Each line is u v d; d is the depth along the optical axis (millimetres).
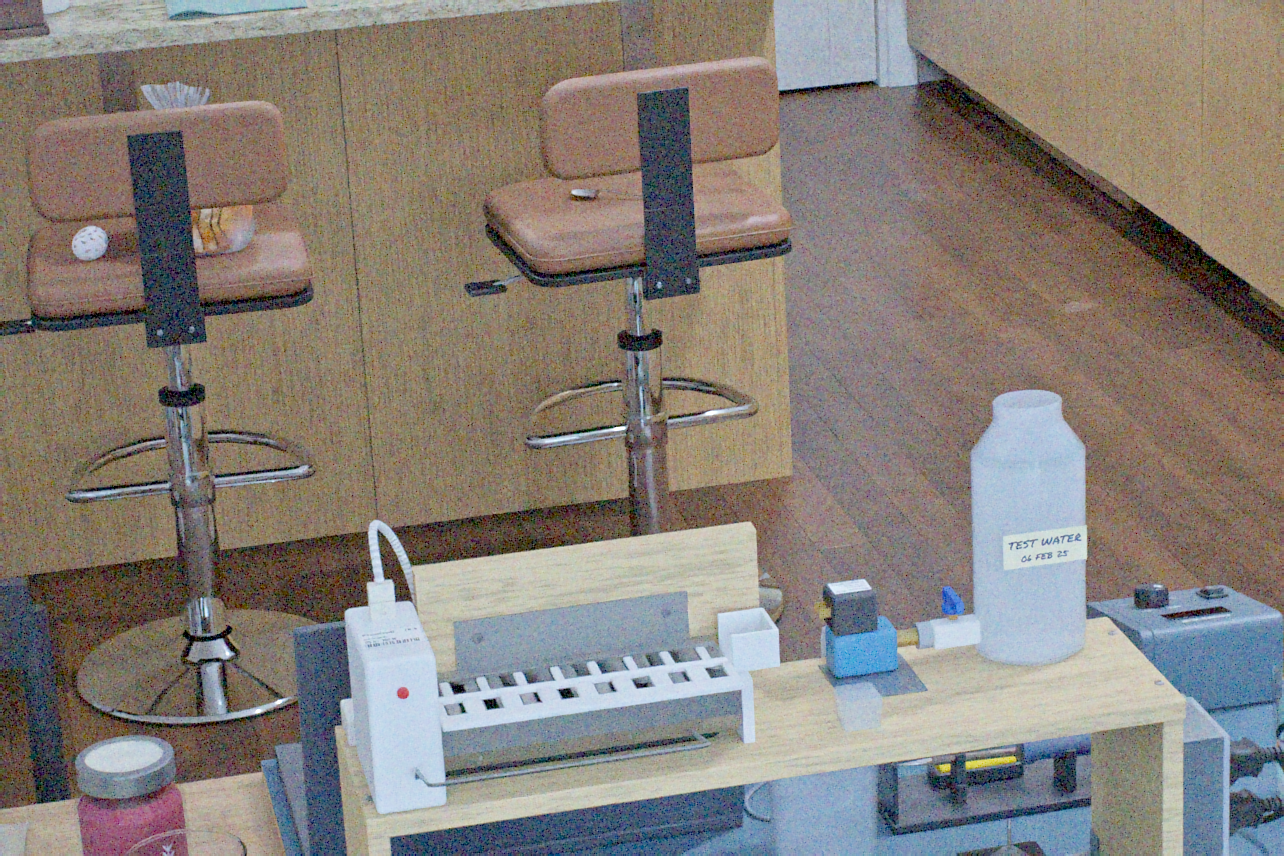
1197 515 5016
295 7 4573
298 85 4887
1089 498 5108
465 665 2153
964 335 5908
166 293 4276
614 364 5145
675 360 5165
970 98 7553
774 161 5094
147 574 5020
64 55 4494
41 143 4188
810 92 7690
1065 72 6588
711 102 4367
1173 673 2560
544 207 4552
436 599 2136
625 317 5123
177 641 4633
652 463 4674
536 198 4599
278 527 5108
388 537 2154
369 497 5126
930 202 6746
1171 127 6044
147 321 4284
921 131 7294
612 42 4973
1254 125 5652
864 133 7305
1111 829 2316
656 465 4678
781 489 5219
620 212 4507
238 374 5013
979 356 5792
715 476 5246
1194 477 5170
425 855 2378
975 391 5616
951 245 6447
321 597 4894
